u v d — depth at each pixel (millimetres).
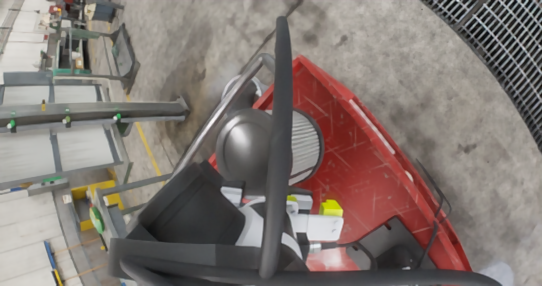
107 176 3373
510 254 580
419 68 821
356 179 359
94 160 1010
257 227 106
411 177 716
